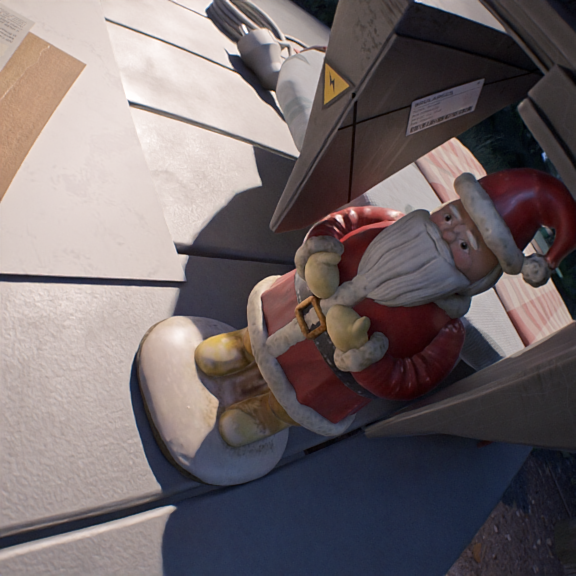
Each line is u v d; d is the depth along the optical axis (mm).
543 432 73
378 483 219
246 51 390
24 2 218
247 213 268
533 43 66
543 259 105
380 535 199
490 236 105
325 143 109
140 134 236
